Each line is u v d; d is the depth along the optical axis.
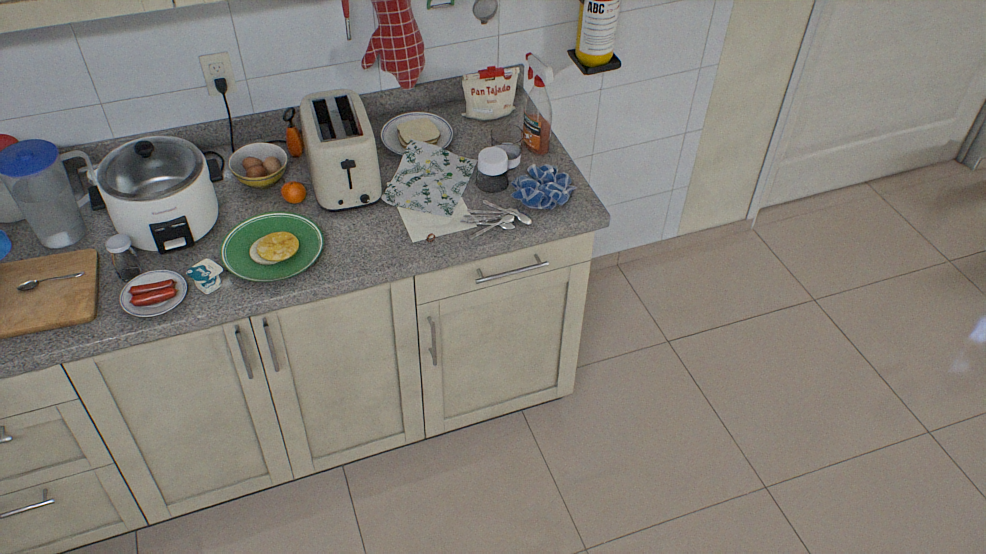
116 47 2.048
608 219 2.130
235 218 2.096
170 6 1.700
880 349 3.000
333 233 2.064
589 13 2.325
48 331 1.838
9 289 1.897
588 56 2.411
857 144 3.446
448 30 2.324
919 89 3.347
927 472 2.661
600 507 2.555
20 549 2.273
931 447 2.724
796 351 2.988
